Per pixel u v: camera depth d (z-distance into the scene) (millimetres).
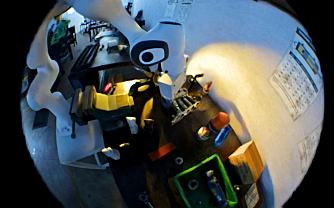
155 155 359
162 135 436
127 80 1842
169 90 360
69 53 1542
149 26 1675
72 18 2593
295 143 149
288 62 181
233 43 461
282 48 187
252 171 263
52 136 578
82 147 304
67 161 209
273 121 321
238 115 558
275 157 268
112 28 1675
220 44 552
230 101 604
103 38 1097
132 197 216
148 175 302
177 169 346
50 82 143
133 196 220
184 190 280
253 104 445
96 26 2228
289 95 215
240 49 435
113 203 499
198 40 719
